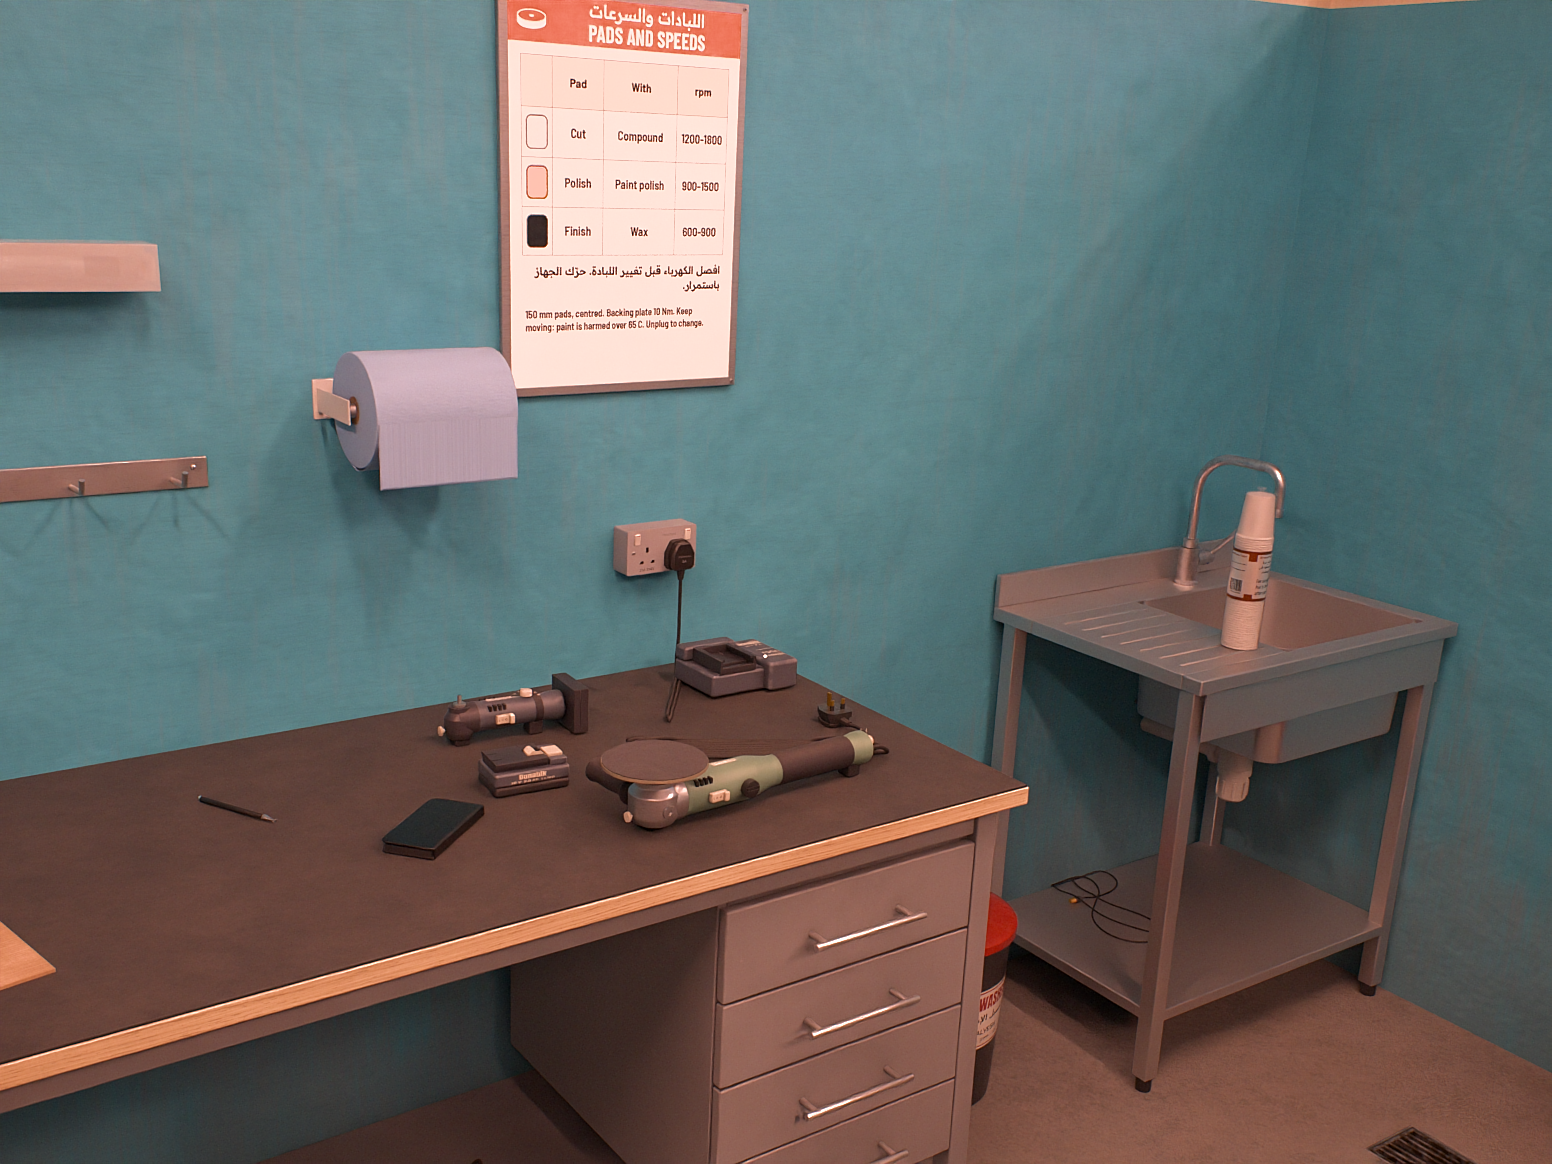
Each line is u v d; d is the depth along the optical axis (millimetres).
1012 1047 3340
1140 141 3219
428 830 2108
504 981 2869
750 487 2887
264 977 1767
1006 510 3287
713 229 2679
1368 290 3441
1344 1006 3574
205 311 2250
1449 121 3249
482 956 1944
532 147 2452
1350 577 3572
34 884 1958
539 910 1941
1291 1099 3212
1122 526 3511
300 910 1918
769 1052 2268
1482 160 3205
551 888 1999
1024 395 3226
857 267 2892
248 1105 2636
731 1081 2239
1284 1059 3352
